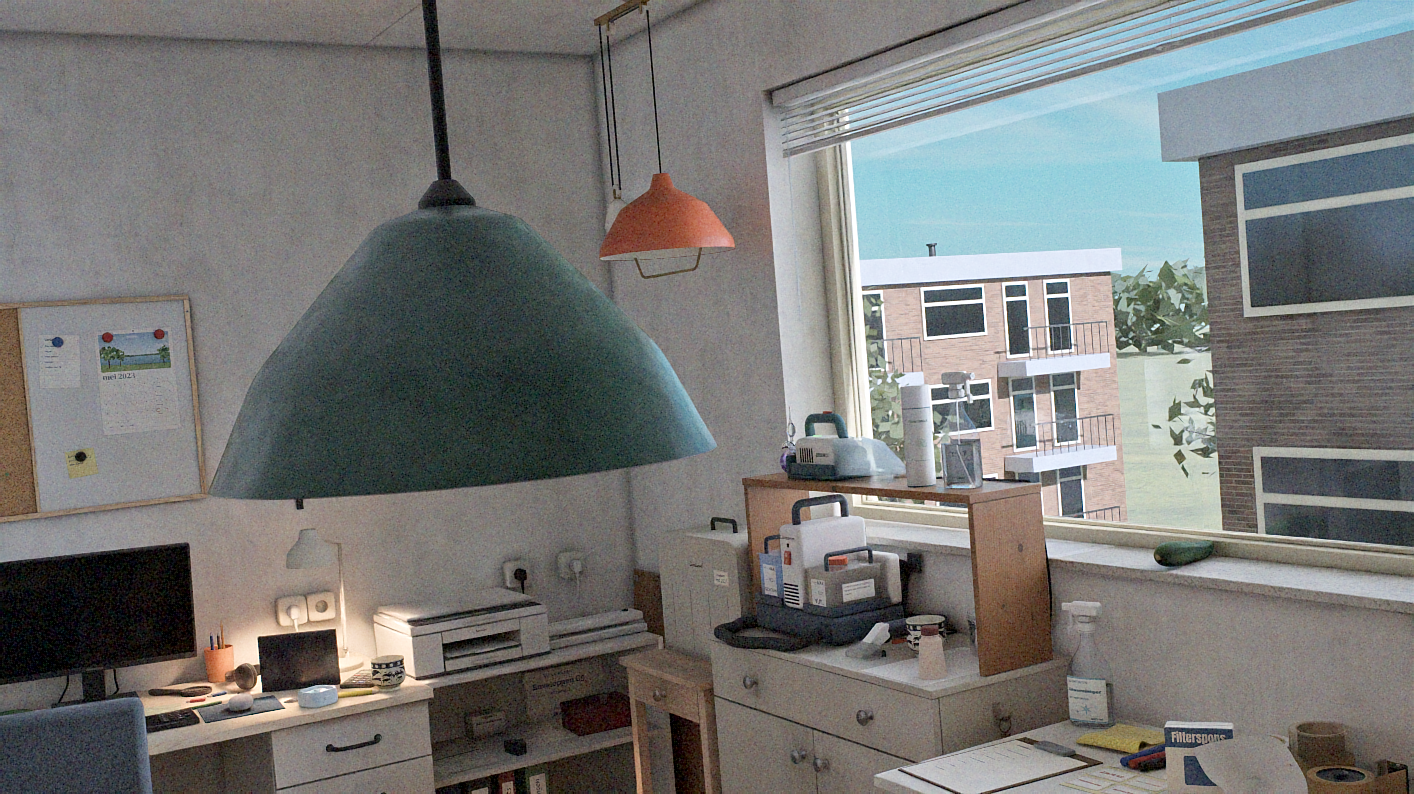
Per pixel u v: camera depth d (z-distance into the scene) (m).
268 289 4.241
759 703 3.489
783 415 3.999
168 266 4.095
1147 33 2.837
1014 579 3.019
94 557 3.842
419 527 4.479
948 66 3.341
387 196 4.432
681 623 4.025
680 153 4.360
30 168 3.910
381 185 4.422
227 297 4.180
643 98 4.528
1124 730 2.819
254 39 4.199
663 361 0.932
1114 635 2.991
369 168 4.403
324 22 4.064
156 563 3.916
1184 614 2.824
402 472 0.795
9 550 3.877
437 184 0.942
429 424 0.806
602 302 0.922
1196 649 2.806
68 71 3.961
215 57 4.166
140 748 2.888
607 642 4.378
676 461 4.558
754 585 3.733
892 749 3.036
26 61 3.906
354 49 4.381
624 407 0.857
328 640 3.892
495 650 4.166
